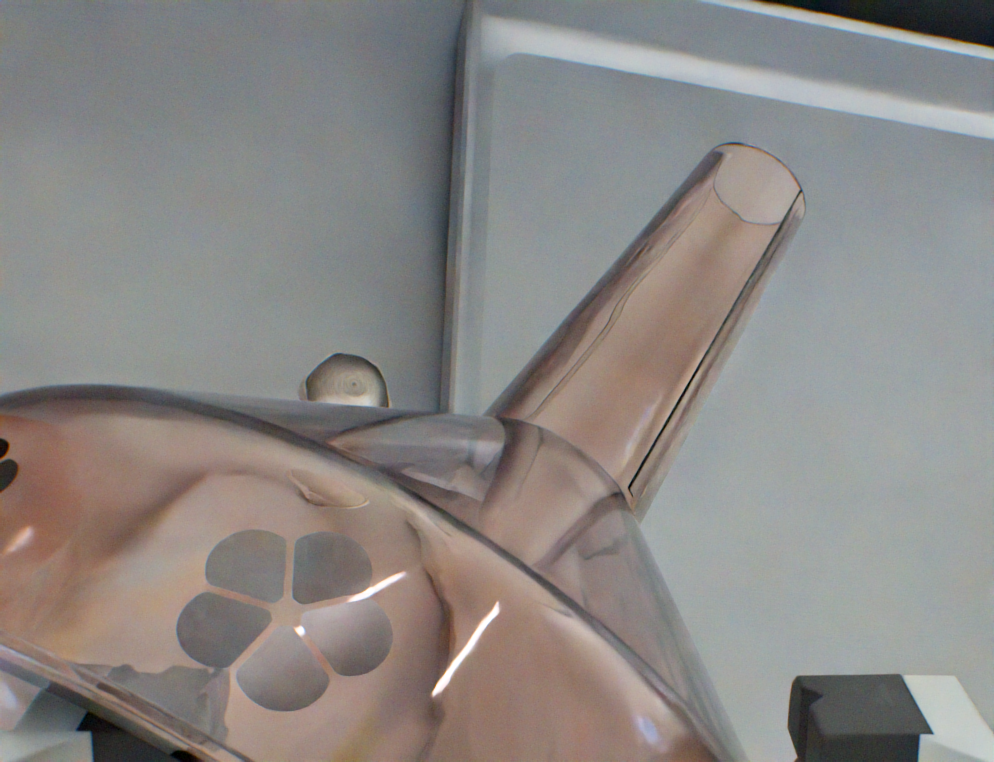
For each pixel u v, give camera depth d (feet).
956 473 1.365
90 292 1.191
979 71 1.358
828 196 1.362
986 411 1.381
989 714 1.347
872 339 1.358
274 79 1.251
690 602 1.283
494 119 1.285
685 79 1.336
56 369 1.178
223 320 1.217
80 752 0.472
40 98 1.198
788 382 1.331
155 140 1.219
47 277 1.184
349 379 1.130
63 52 1.207
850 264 1.361
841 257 1.359
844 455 1.337
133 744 0.478
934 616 1.343
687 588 1.283
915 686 0.525
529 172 1.288
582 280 1.290
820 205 1.359
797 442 1.326
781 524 1.313
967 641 1.349
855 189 1.371
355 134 1.264
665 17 1.290
